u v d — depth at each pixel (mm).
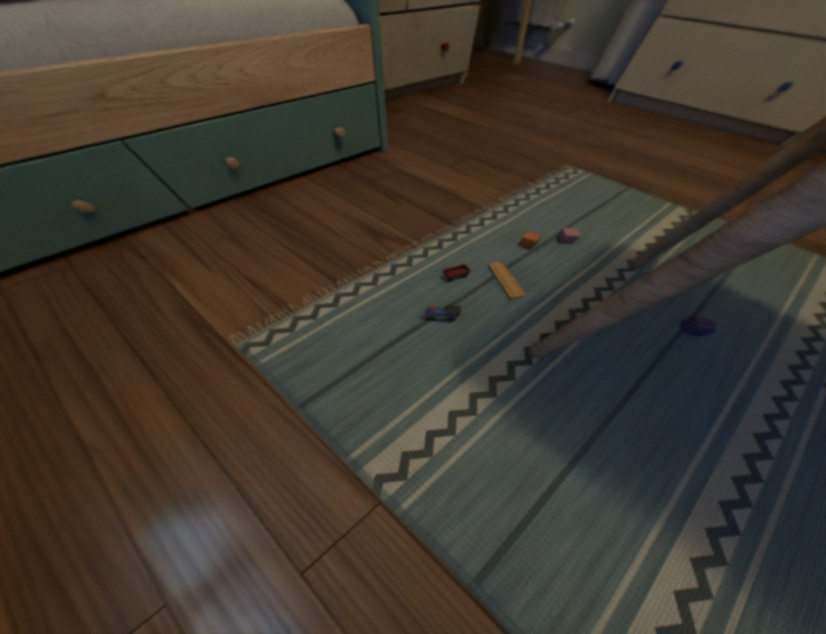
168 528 395
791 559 390
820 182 165
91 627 339
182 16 529
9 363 529
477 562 379
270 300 630
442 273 685
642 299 297
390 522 405
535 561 381
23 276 651
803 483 444
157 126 601
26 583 360
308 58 675
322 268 690
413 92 1369
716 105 1159
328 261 704
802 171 1033
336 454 454
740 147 1133
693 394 524
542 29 1668
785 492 436
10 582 360
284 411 491
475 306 629
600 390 523
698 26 1046
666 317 626
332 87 758
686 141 1152
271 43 613
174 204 737
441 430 476
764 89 1055
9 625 339
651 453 464
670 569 380
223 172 752
